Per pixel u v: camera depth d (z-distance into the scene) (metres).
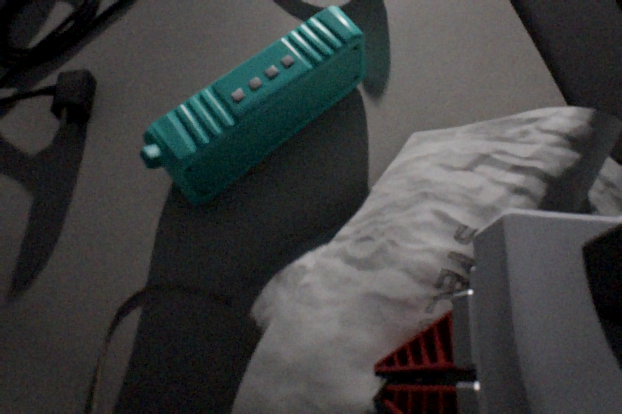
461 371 0.169
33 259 0.328
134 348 0.287
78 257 0.329
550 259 0.077
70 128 0.409
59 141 0.400
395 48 0.453
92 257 0.329
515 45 0.448
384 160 0.376
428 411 0.164
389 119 0.401
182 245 0.337
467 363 0.154
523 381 0.064
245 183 0.369
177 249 0.335
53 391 0.280
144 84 0.440
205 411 0.265
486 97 0.411
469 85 0.420
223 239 0.340
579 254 0.078
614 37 0.779
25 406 0.279
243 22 0.487
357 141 0.389
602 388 0.065
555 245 0.079
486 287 0.081
